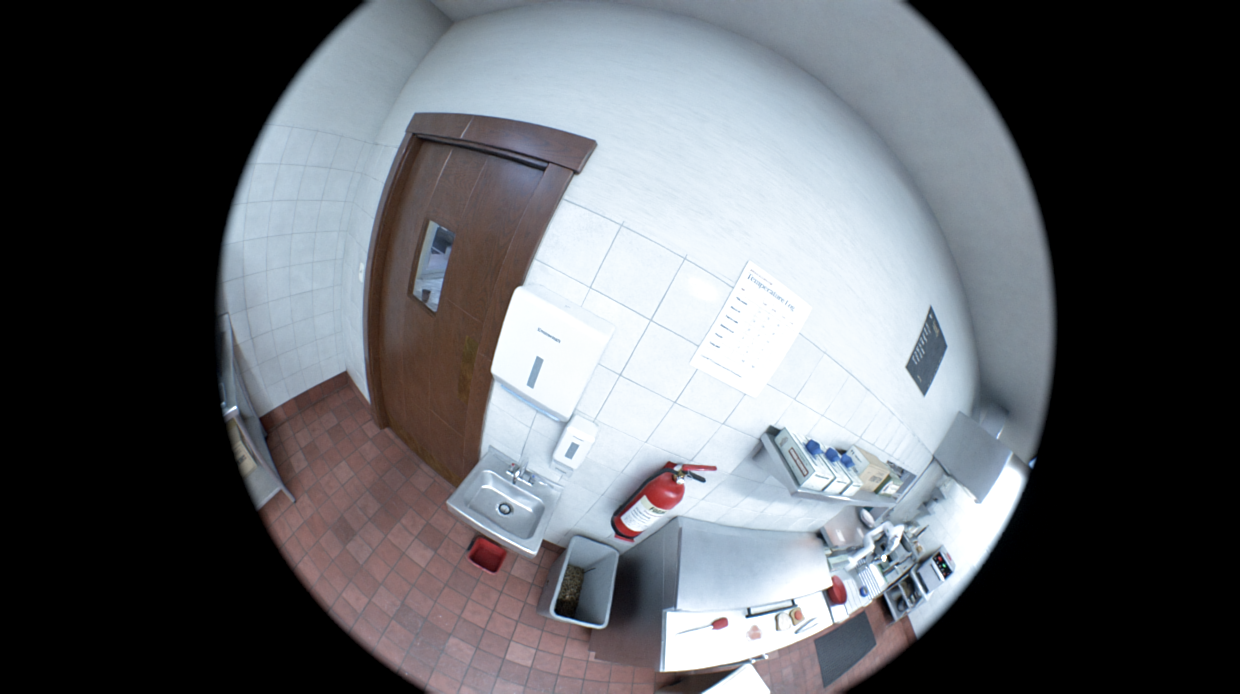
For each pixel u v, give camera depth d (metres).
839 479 0.485
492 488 0.828
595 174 0.614
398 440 1.120
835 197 0.551
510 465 0.845
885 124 0.352
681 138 0.567
